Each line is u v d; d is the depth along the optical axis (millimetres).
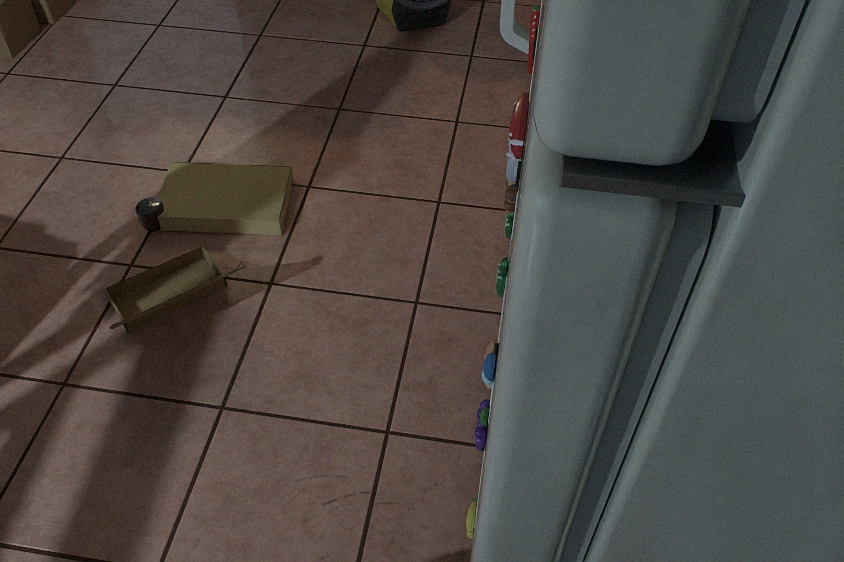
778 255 266
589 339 314
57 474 1494
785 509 387
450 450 1537
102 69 2392
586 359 324
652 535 429
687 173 258
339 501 1463
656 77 224
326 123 2224
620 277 286
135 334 1719
